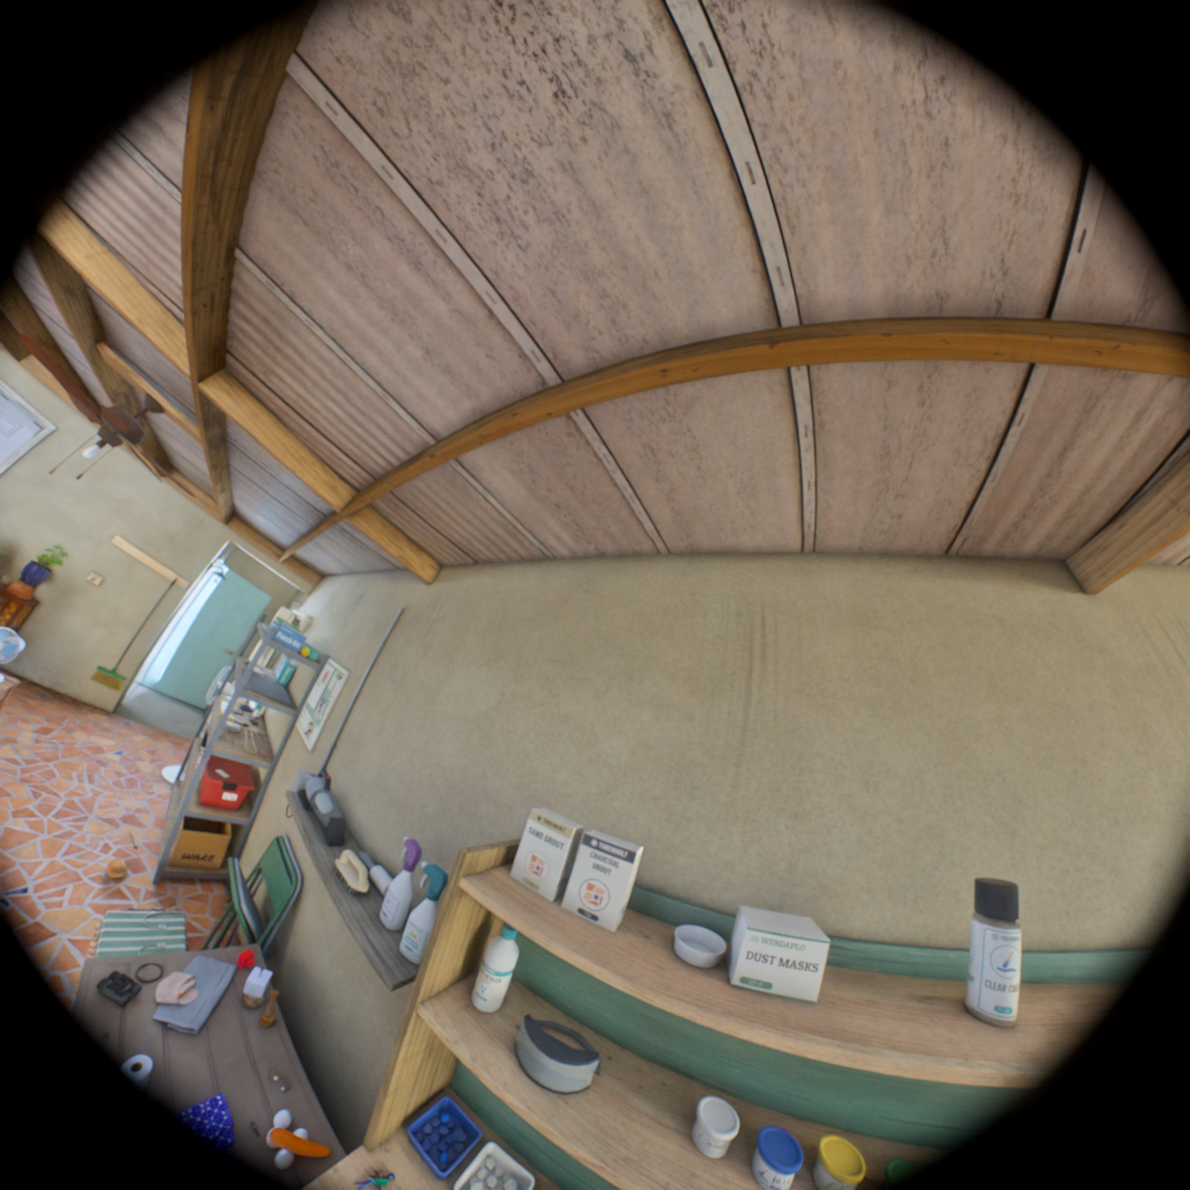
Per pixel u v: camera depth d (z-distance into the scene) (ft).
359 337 1.504
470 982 1.063
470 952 1.182
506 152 0.571
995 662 1.148
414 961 1.188
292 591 11.912
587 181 0.672
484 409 2.036
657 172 0.599
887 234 0.493
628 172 0.618
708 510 2.394
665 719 2.146
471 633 3.657
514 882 1.383
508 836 1.993
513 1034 0.764
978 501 1.204
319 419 2.342
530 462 2.456
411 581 5.383
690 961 0.857
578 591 3.321
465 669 3.324
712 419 1.673
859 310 0.806
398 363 1.708
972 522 1.344
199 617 7.474
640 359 1.379
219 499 4.550
